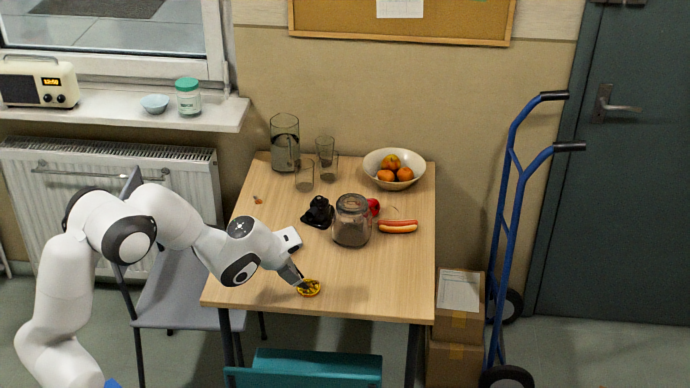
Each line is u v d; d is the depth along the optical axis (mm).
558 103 2435
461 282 2649
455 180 2662
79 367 1462
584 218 2699
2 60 2428
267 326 2954
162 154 2620
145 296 2441
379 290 2058
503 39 2312
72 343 1522
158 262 2583
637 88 2373
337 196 2430
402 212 2360
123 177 2583
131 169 2640
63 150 2668
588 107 2432
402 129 2560
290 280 1912
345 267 2138
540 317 3004
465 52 2365
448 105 2485
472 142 2560
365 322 2976
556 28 2284
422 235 2263
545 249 2788
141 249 1421
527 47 2331
